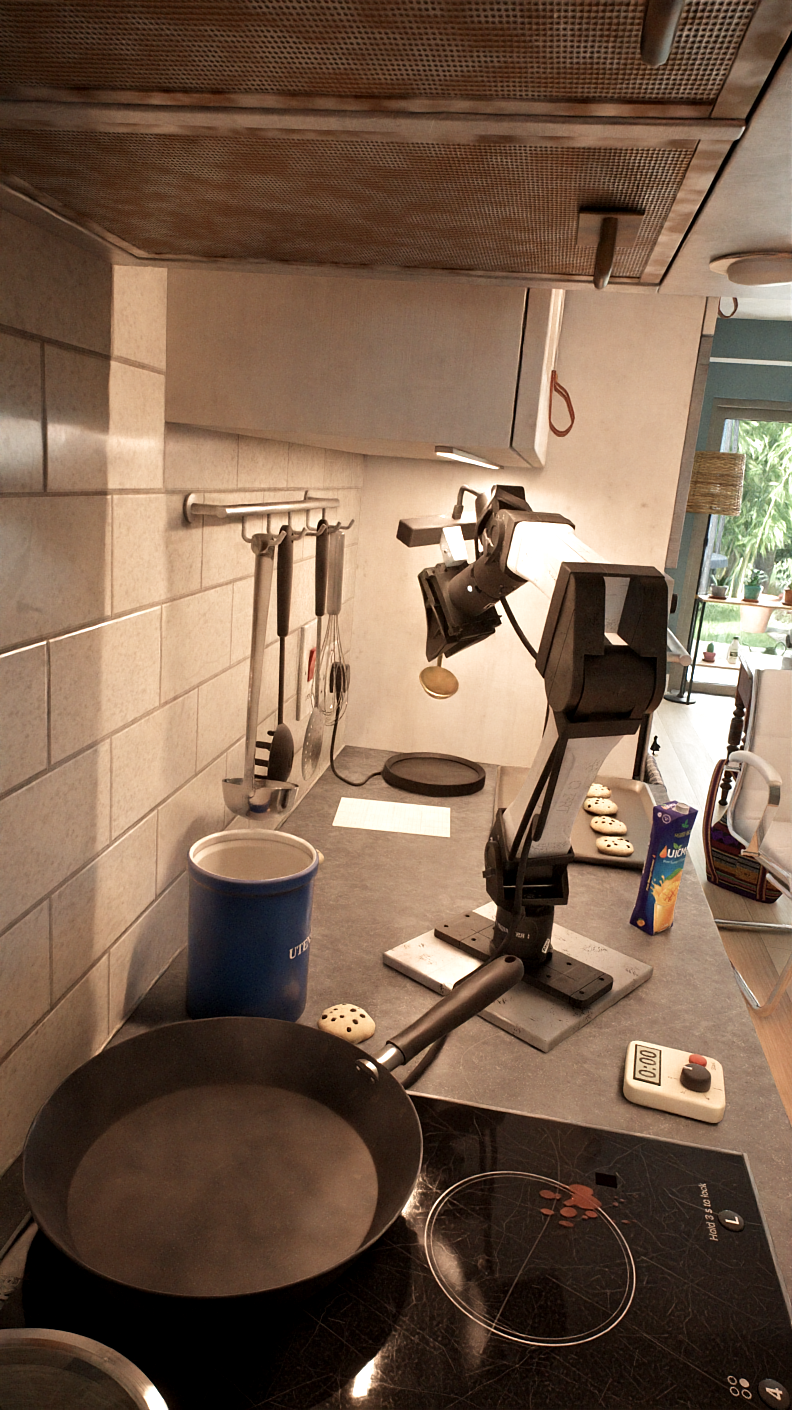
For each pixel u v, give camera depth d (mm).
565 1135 765
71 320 642
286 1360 556
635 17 272
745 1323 607
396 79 327
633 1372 567
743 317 6172
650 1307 612
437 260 596
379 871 1249
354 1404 533
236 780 1034
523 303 741
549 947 1007
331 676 1561
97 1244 619
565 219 481
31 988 698
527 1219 675
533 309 742
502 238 529
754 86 309
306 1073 784
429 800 1537
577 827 1466
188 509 878
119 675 782
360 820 1422
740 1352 586
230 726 1094
